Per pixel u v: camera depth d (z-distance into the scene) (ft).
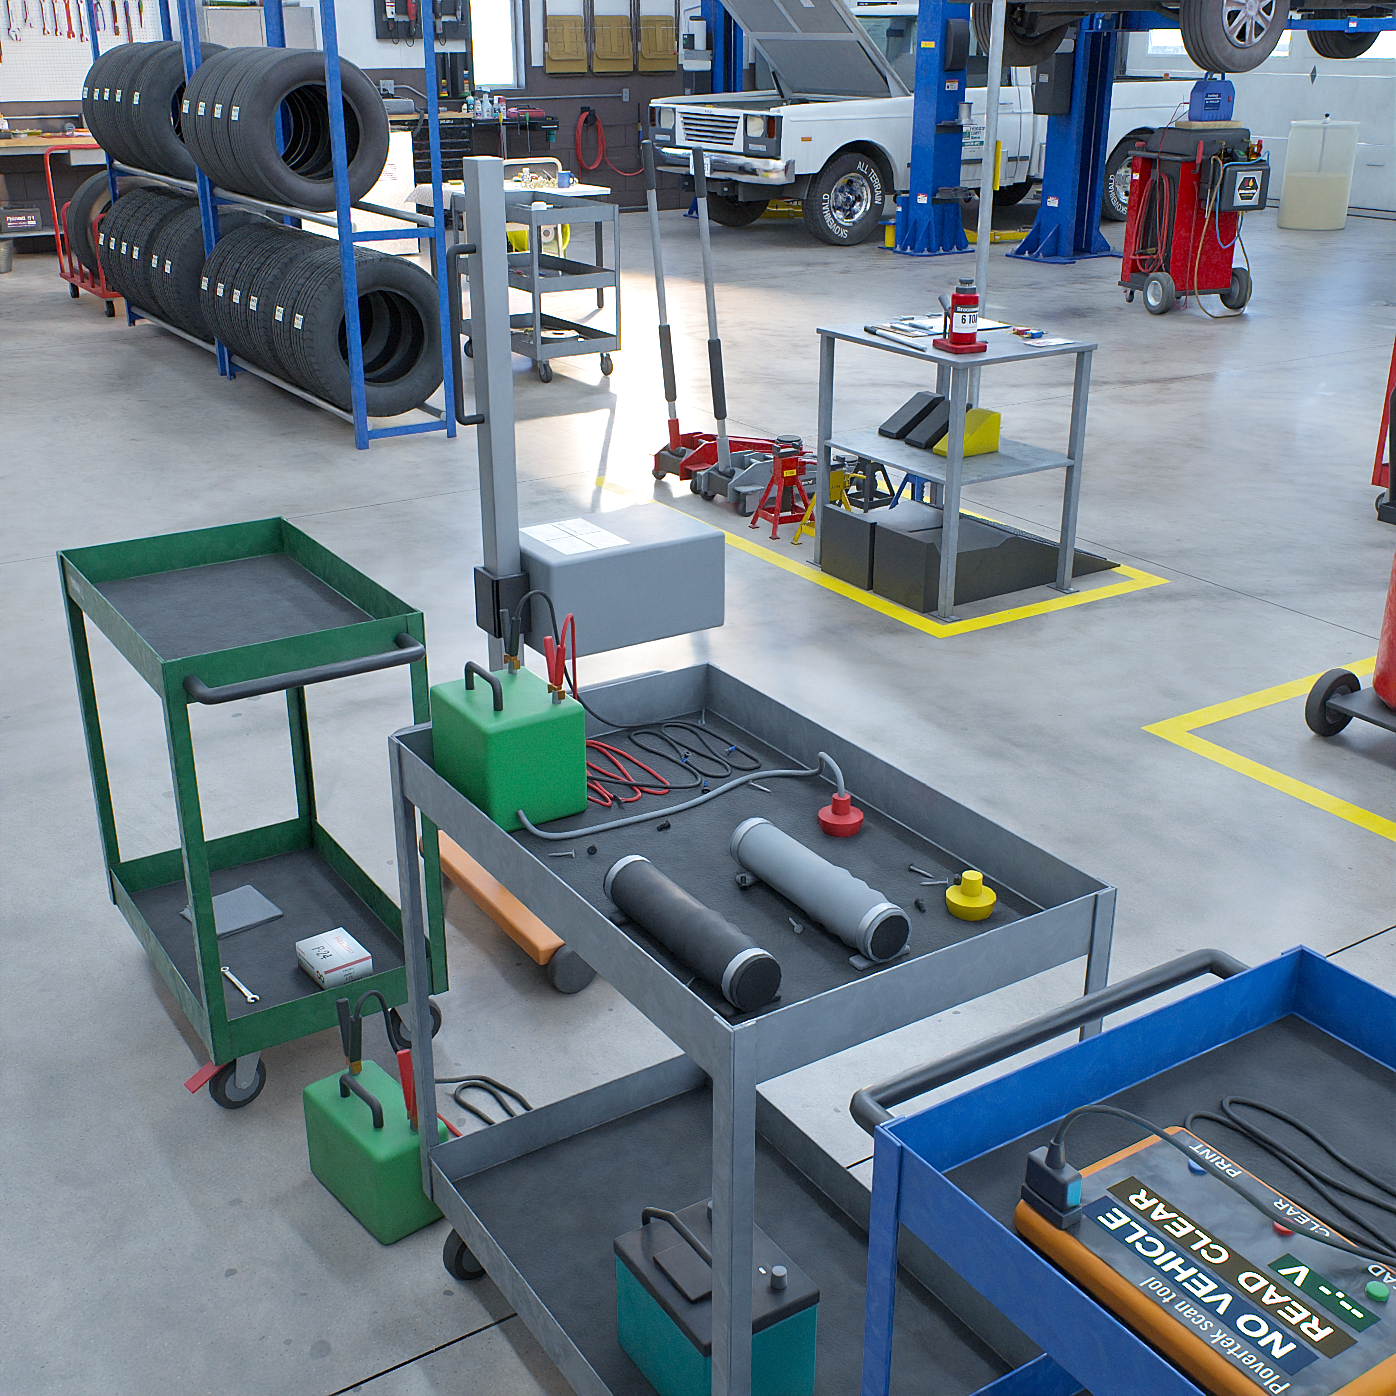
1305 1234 3.977
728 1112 5.031
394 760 6.939
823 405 17.591
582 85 49.736
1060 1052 4.592
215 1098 9.022
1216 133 32.873
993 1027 9.888
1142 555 18.626
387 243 41.933
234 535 10.134
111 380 27.707
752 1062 5.007
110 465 22.407
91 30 30.572
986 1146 4.543
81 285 34.411
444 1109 9.144
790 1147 8.039
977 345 15.992
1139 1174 4.288
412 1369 7.383
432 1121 7.747
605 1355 6.884
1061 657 15.640
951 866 6.357
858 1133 8.946
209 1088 9.032
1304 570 18.114
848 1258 7.422
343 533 19.433
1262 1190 4.229
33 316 33.701
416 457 22.822
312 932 10.078
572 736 6.610
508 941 10.813
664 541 10.246
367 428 23.164
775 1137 8.146
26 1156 8.769
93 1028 9.882
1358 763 13.405
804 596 17.301
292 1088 9.325
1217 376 28.005
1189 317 33.580
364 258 23.042
